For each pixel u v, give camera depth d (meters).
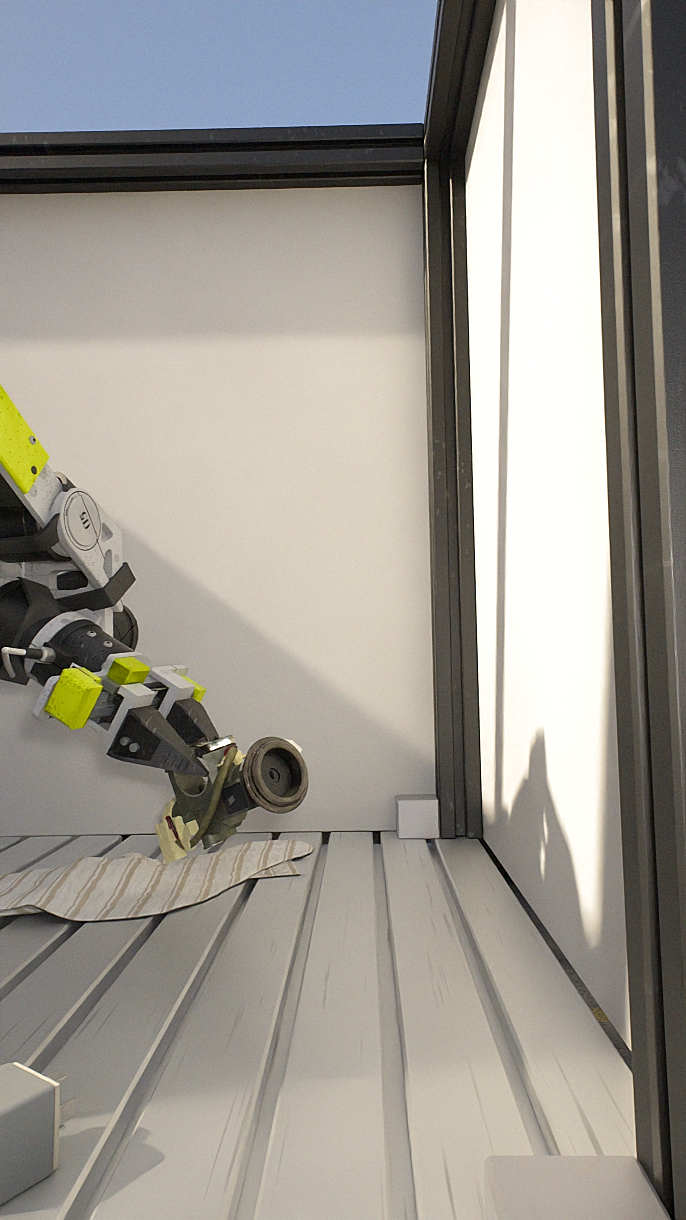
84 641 0.533
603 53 0.214
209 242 0.807
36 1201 0.241
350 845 0.703
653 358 0.181
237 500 0.787
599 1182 0.191
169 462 0.791
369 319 0.798
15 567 0.594
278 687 0.773
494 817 0.655
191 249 0.807
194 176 0.796
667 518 0.176
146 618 0.780
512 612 0.560
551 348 0.435
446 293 0.767
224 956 0.439
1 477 0.505
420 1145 0.265
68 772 0.771
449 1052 0.327
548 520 0.448
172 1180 0.249
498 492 0.609
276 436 0.791
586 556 0.374
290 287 0.802
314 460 0.789
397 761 0.766
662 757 0.179
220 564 0.783
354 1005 0.373
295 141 0.774
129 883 0.560
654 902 0.194
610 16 0.211
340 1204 0.237
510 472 0.559
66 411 0.797
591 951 0.378
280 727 0.770
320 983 0.399
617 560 0.208
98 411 0.796
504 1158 0.201
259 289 0.803
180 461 0.791
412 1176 0.267
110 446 0.794
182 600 0.781
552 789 0.450
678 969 0.173
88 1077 0.312
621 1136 0.268
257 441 0.791
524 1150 0.261
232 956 0.438
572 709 0.403
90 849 0.706
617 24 0.211
